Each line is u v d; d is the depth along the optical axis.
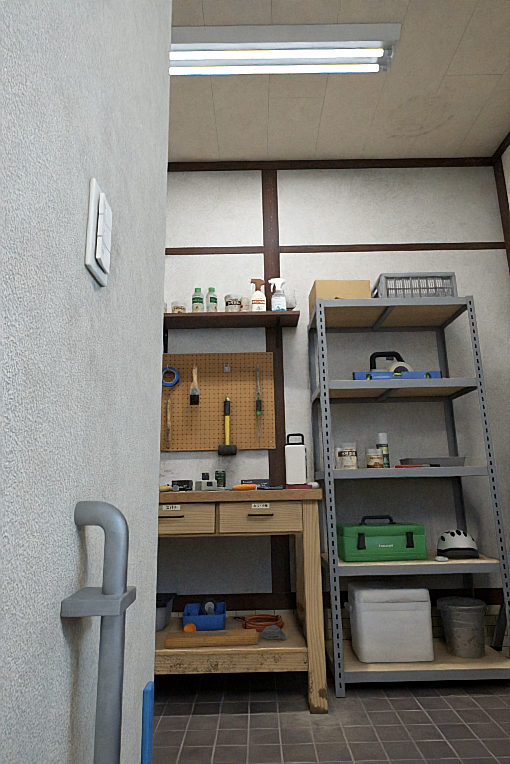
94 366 0.611
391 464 2.685
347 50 2.253
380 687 2.133
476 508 2.632
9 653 0.391
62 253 0.515
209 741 1.706
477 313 2.892
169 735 1.754
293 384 2.789
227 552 2.577
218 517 2.066
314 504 2.075
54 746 0.472
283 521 2.047
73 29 0.561
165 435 2.676
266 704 1.987
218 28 2.201
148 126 0.963
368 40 2.234
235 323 2.786
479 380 2.344
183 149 2.998
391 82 2.531
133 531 0.787
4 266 0.395
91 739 0.575
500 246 2.990
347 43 2.246
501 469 2.681
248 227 3.020
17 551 0.407
